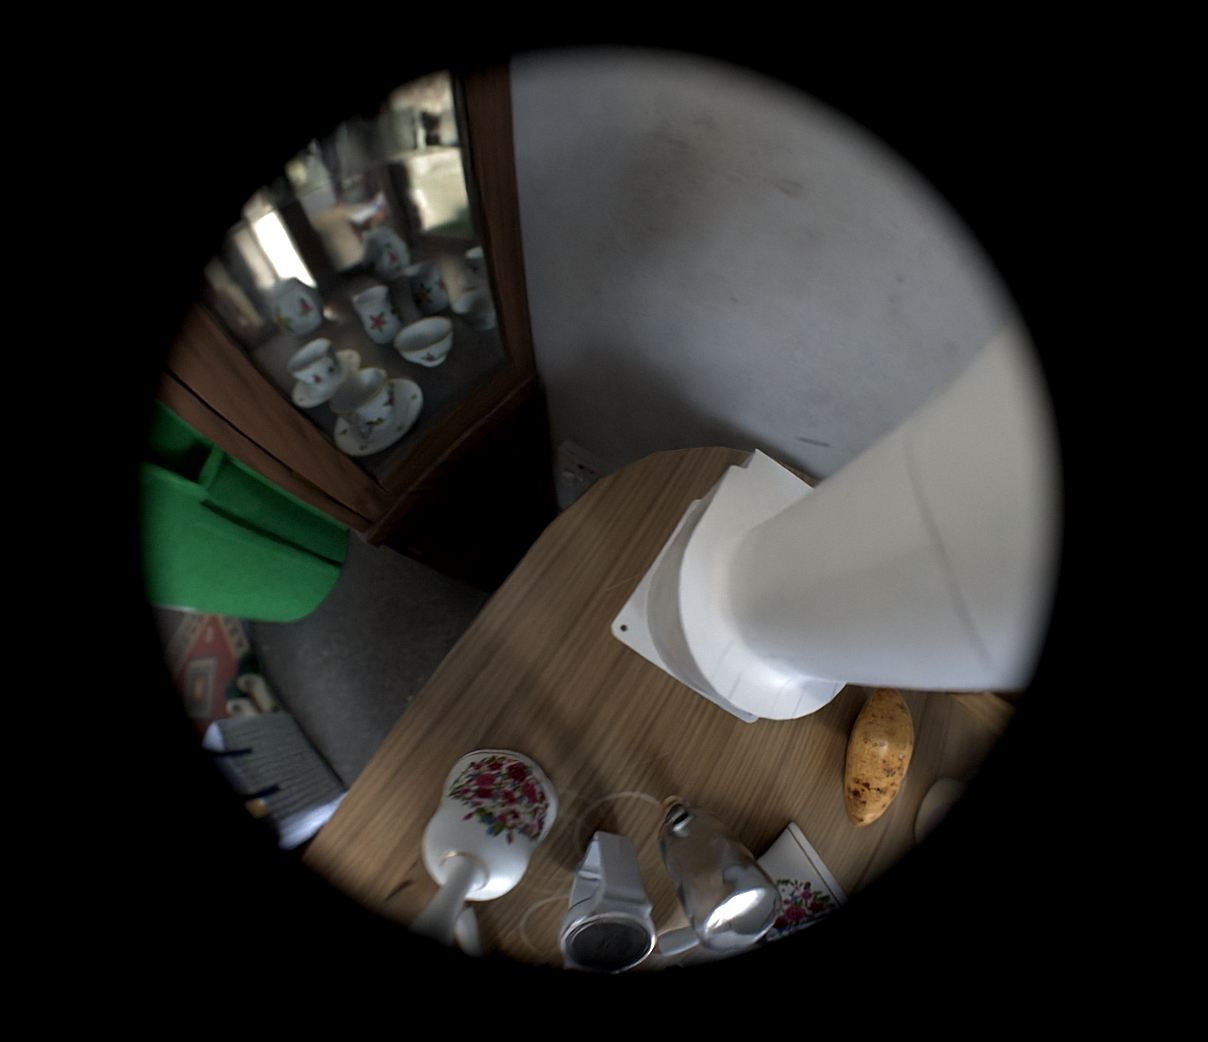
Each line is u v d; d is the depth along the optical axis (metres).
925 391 0.151
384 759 0.134
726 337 0.236
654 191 0.161
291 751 0.493
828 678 0.078
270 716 0.522
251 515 0.483
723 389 0.283
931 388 0.146
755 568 0.104
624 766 0.150
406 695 0.719
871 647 0.053
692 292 0.219
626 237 0.206
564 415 0.502
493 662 0.173
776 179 0.114
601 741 0.156
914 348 0.138
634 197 0.172
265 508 0.529
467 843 0.079
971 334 0.101
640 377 0.338
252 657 0.639
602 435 0.484
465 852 0.076
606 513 0.225
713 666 0.114
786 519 0.095
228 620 0.683
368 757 0.611
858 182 0.087
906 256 0.101
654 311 0.256
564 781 0.143
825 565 0.067
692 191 0.149
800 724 0.162
